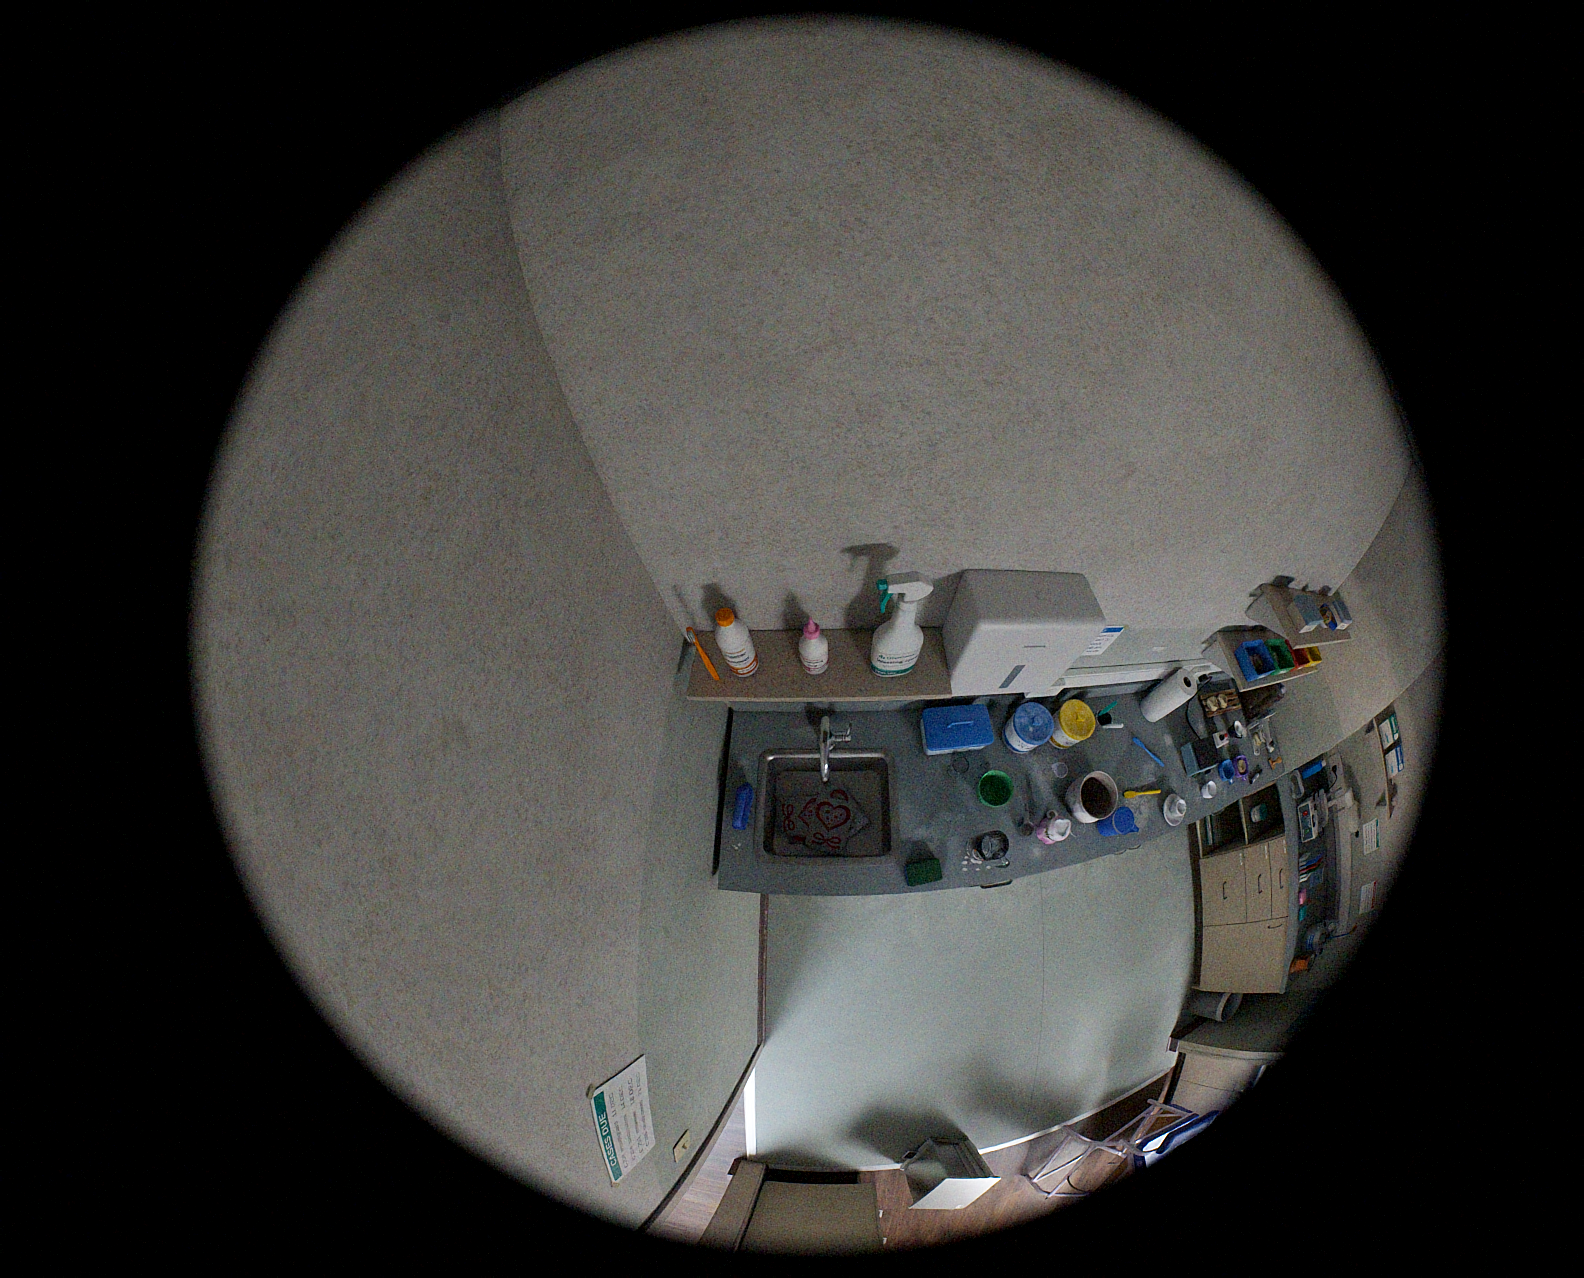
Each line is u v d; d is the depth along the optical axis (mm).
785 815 1126
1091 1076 633
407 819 164
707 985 723
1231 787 831
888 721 1158
